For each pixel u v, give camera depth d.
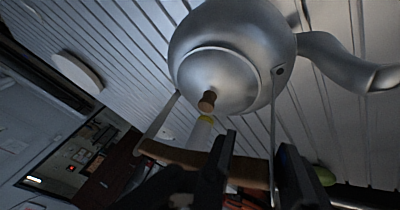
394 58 0.176
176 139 0.791
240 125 0.427
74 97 2.703
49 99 2.208
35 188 2.272
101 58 0.461
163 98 0.495
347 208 0.468
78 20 0.365
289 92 0.277
